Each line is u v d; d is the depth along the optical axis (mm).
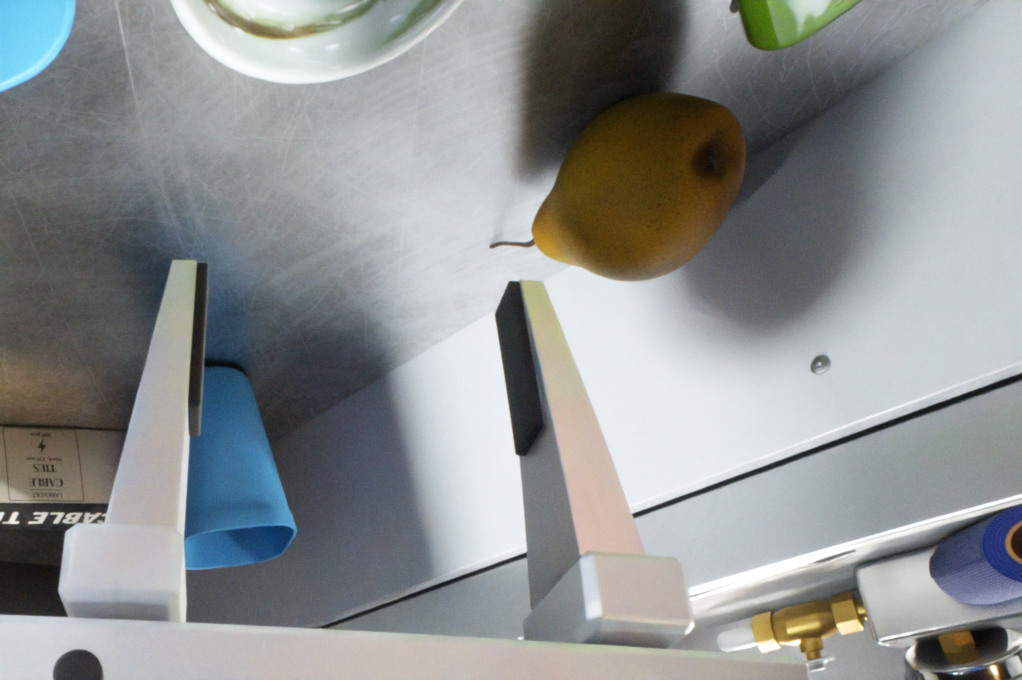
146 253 336
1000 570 352
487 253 358
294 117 269
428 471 447
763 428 308
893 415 279
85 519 502
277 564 544
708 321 323
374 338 426
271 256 348
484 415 417
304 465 523
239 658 98
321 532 512
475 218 332
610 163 257
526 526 132
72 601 110
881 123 276
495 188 314
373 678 96
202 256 343
